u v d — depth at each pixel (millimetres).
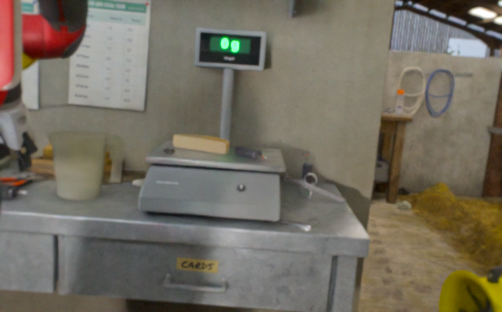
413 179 5106
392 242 3494
